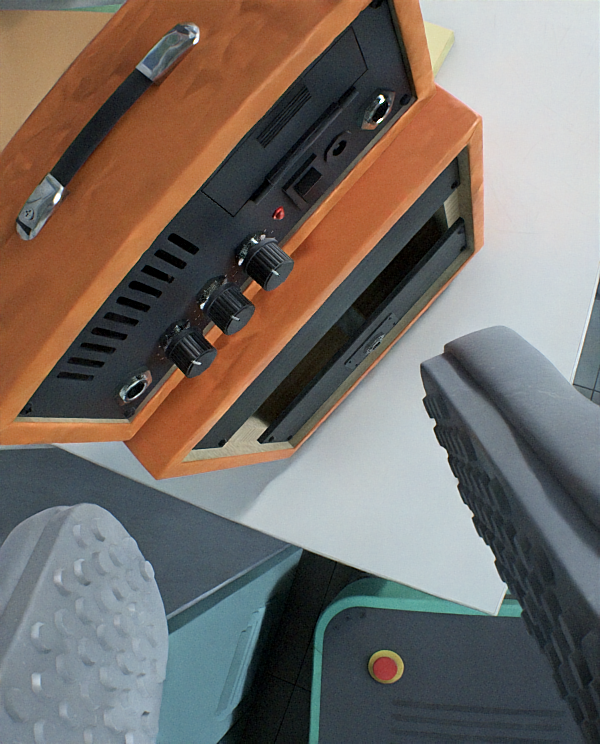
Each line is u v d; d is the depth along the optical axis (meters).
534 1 0.330
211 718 0.801
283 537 0.351
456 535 0.323
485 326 0.327
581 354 0.988
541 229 0.322
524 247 0.324
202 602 0.675
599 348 0.980
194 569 0.761
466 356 0.062
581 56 0.320
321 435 0.349
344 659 0.812
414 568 0.328
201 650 0.676
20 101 0.416
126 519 0.870
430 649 0.780
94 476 1.037
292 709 1.082
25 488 0.849
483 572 0.317
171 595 0.660
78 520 0.070
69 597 0.061
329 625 0.822
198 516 1.002
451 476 0.326
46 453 1.078
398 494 0.334
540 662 0.736
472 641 0.765
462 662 0.766
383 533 0.334
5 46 0.428
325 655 0.820
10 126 0.417
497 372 0.056
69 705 0.052
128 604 0.073
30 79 0.416
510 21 0.333
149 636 0.074
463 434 0.053
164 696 0.604
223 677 0.796
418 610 0.790
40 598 0.057
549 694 0.728
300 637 1.089
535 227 0.323
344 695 0.807
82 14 0.407
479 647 0.761
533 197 0.324
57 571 0.061
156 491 1.073
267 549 0.938
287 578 0.978
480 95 0.336
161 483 0.375
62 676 0.054
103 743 0.053
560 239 0.318
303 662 1.083
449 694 0.766
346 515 0.341
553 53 0.325
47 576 0.059
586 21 0.320
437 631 0.779
